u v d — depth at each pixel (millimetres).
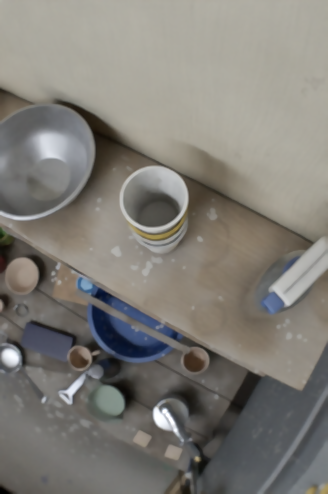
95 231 608
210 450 1998
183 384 1342
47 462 1987
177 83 405
